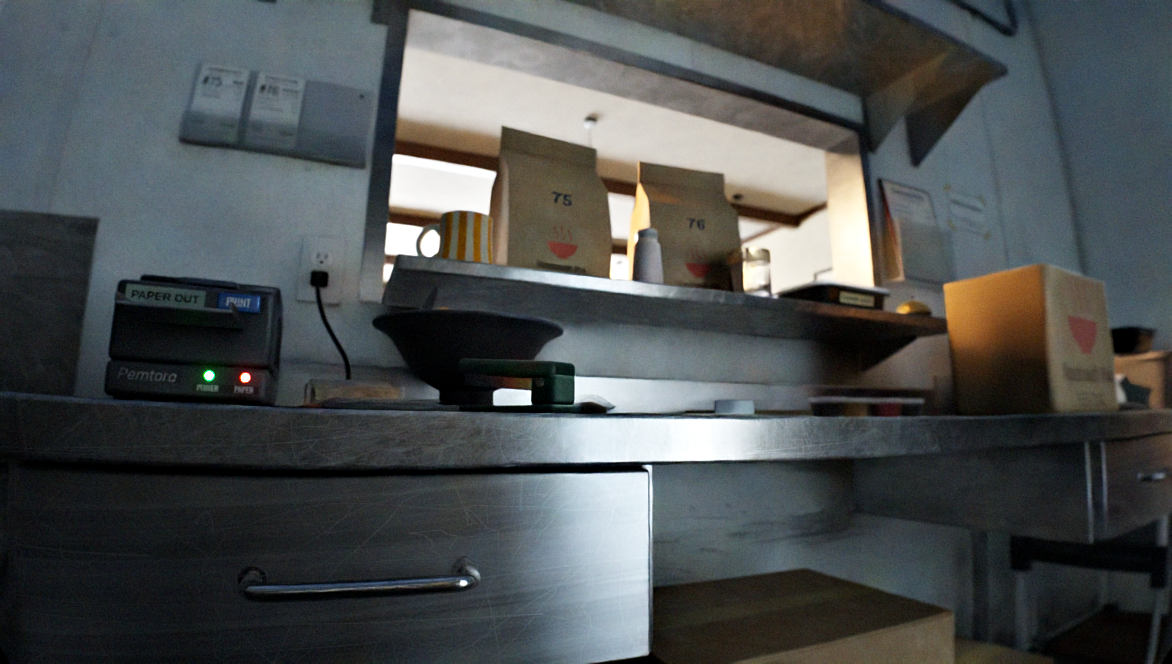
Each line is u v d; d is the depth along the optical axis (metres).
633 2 1.240
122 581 0.318
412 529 0.394
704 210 1.155
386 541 0.386
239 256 0.907
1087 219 1.979
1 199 0.768
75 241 0.806
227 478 0.354
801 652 0.658
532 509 0.430
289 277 0.933
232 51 0.949
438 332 0.691
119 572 0.319
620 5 1.250
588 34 1.251
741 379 1.258
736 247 1.146
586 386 1.074
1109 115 1.899
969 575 1.464
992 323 0.953
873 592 0.874
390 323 0.710
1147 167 1.771
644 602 0.453
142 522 0.329
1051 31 2.104
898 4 1.768
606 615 0.438
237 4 0.963
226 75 0.932
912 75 1.442
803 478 1.282
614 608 0.442
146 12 0.897
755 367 1.279
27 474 0.306
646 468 0.495
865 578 1.311
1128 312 1.825
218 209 0.904
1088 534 0.769
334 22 1.030
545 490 0.436
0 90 0.780
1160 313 1.719
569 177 1.058
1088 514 0.774
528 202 0.980
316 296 0.847
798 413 1.007
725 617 0.781
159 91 0.891
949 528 1.456
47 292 0.780
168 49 0.905
